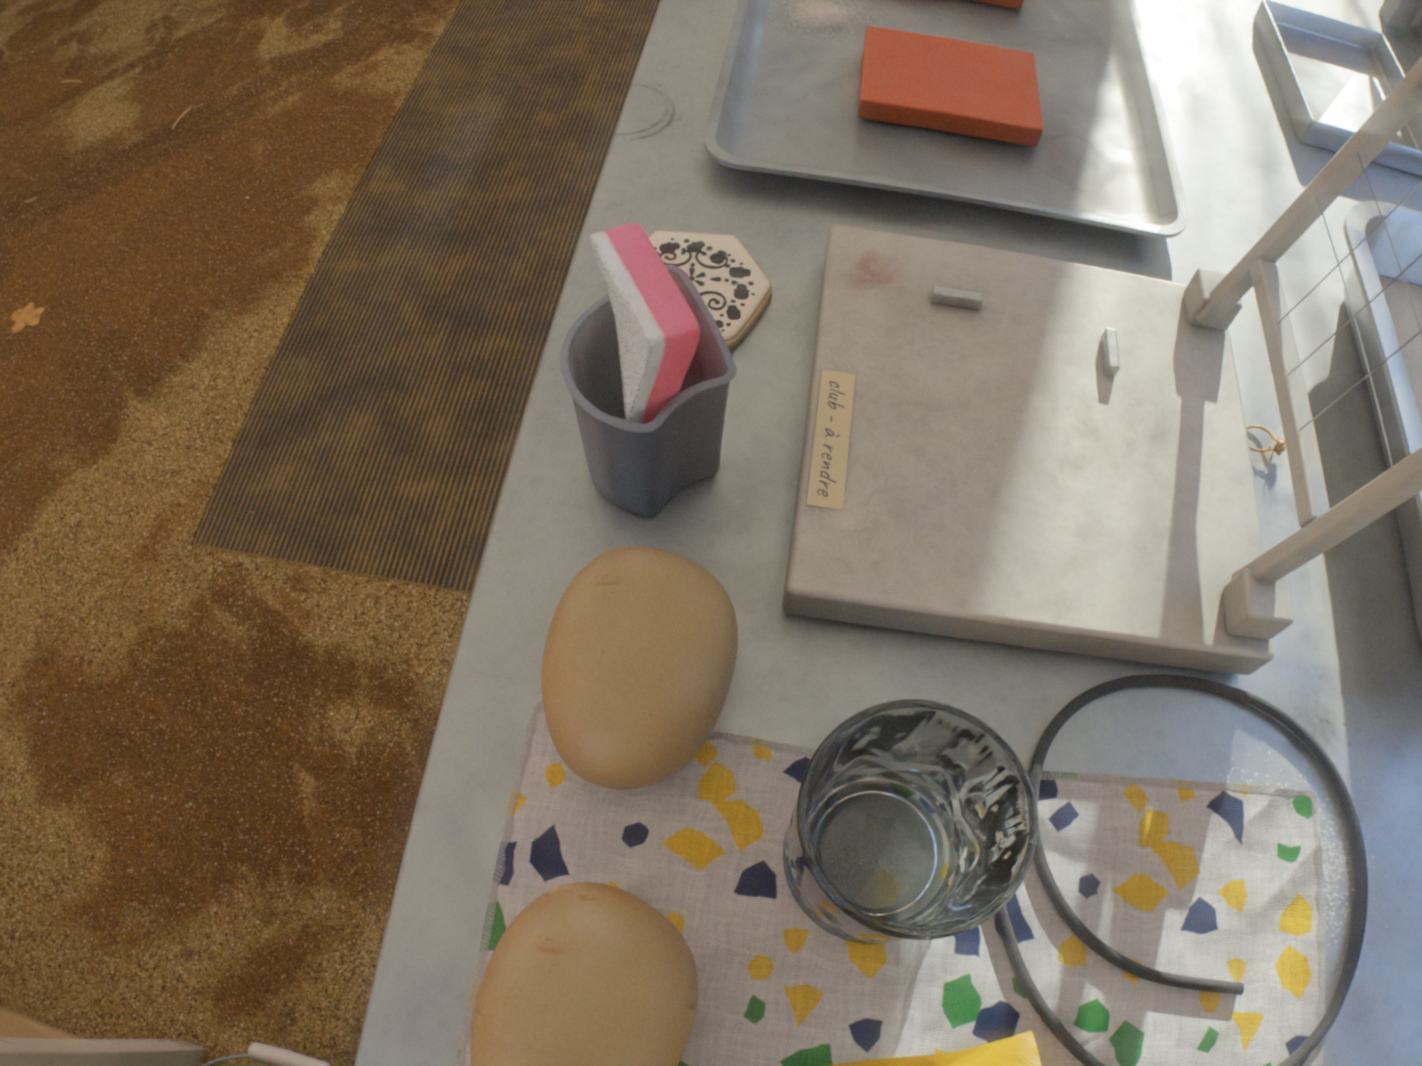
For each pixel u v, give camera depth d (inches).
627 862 14.84
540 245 65.85
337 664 51.03
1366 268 18.98
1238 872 14.70
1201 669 16.24
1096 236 21.64
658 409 15.38
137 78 76.43
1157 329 18.80
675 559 15.13
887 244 19.64
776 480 18.24
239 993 42.52
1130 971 13.82
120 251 65.81
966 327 18.63
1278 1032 13.38
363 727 49.41
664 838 15.03
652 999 11.77
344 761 48.49
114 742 48.33
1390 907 14.34
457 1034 13.51
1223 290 17.70
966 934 14.33
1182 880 14.66
